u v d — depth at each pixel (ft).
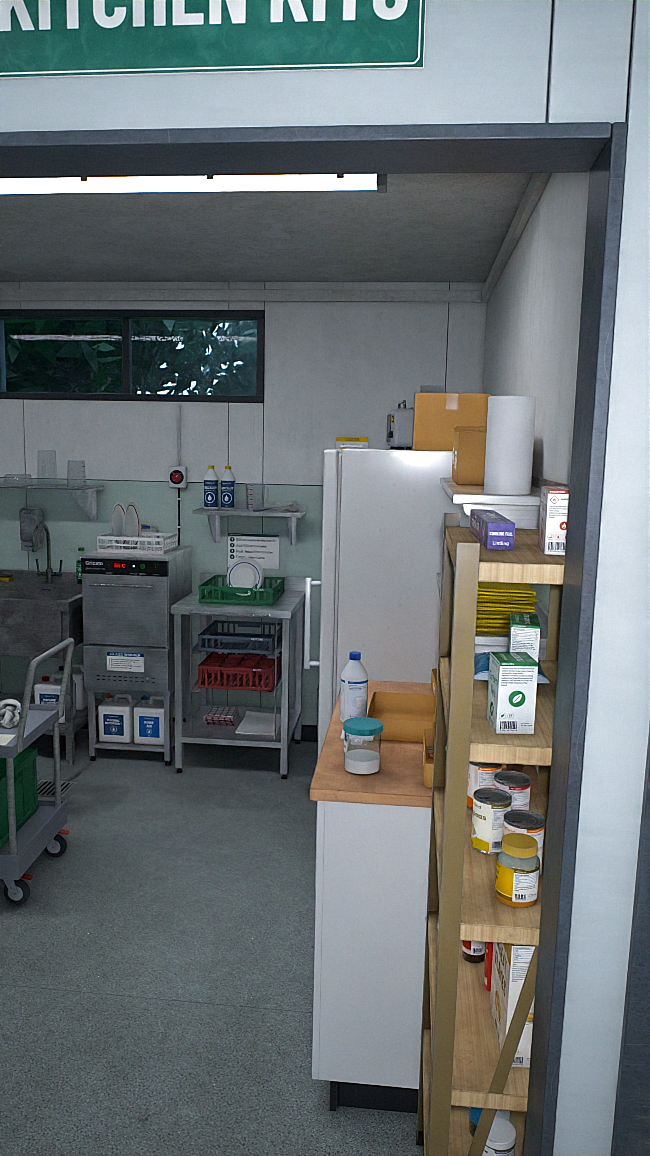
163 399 15.857
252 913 10.510
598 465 3.762
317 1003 7.258
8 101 3.819
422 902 7.015
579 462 4.005
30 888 10.970
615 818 4.042
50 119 3.813
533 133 3.579
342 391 15.522
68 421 16.136
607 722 3.975
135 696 16.855
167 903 10.693
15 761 11.644
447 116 3.640
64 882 11.140
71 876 11.297
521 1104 4.916
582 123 3.556
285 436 15.755
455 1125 6.022
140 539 14.866
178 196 10.062
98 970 9.308
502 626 6.661
